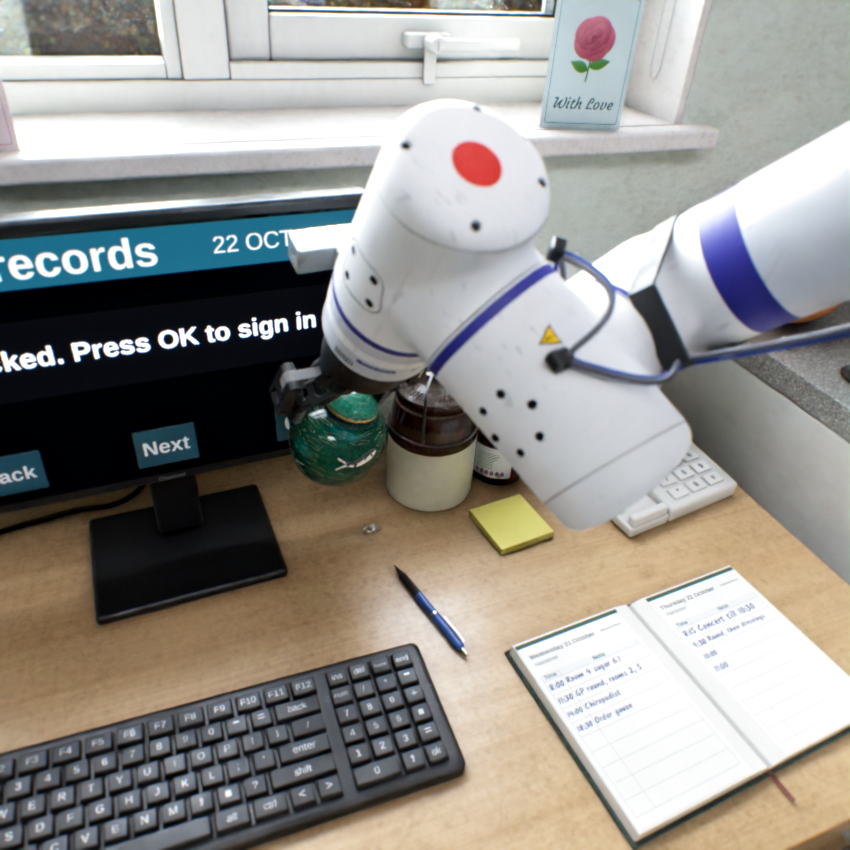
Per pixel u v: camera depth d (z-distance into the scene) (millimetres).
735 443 1037
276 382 609
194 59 844
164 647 715
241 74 871
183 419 721
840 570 905
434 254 383
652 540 880
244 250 665
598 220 1002
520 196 387
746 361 991
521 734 660
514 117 938
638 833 580
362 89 932
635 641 736
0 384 635
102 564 783
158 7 810
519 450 421
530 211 386
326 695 661
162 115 843
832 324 1038
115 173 714
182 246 641
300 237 560
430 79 946
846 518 883
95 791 575
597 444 398
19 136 739
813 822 609
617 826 597
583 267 428
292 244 562
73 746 601
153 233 627
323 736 624
